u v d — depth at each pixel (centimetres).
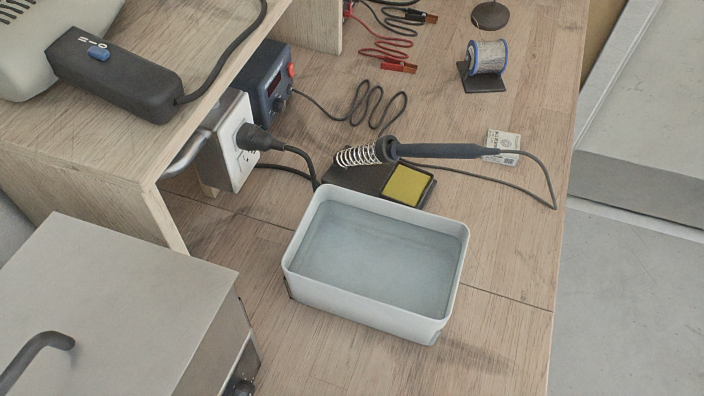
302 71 85.5
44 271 38.8
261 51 72.9
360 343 56.9
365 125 78.0
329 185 59.9
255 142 56.9
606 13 124.3
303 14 83.9
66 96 47.1
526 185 71.4
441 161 73.8
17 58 42.2
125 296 37.6
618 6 122.1
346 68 86.2
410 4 97.4
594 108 144.1
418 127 78.0
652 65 135.9
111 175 42.0
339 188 59.8
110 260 39.5
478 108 80.9
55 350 35.1
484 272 62.8
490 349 56.9
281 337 57.1
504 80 85.1
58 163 43.6
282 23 86.8
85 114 45.8
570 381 143.8
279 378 54.4
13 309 36.9
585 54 134.1
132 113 44.4
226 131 55.0
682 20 124.9
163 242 49.8
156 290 38.0
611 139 158.5
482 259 63.9
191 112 46.3
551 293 61.3
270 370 54.9
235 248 64.1
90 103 46.7
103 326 36.2
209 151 56.9
